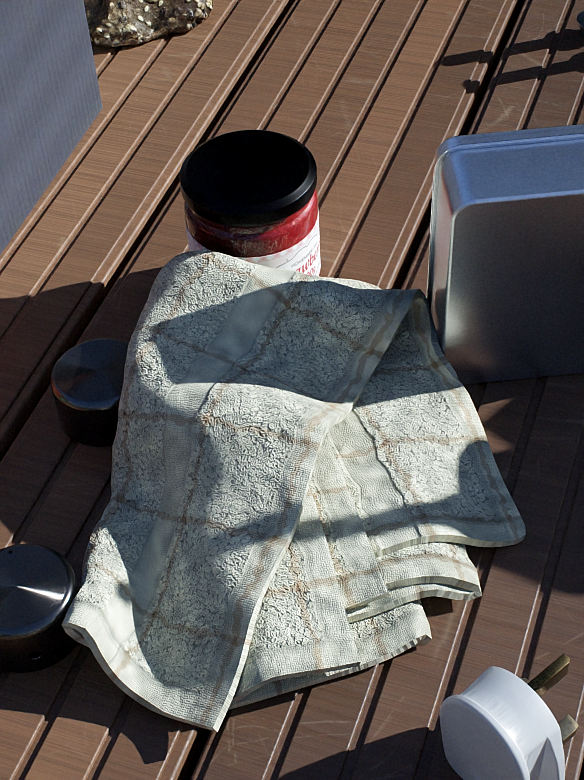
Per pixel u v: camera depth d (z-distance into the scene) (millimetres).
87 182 766
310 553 546
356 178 757
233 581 534
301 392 599
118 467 603
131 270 713
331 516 564
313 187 634
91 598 538
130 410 593
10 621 531
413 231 728
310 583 538
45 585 542
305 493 553
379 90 817
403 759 514
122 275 713
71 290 704
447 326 610
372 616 548
